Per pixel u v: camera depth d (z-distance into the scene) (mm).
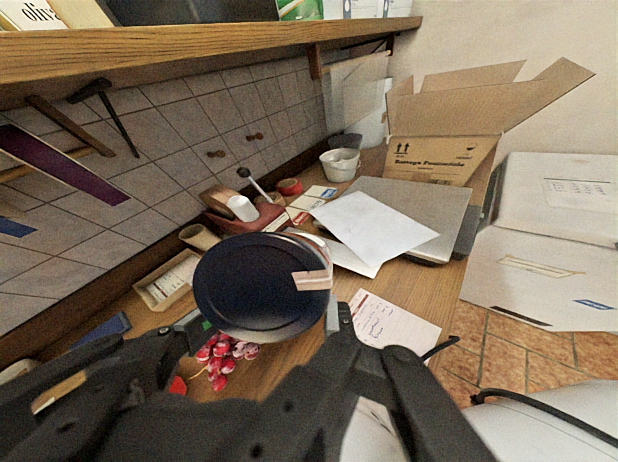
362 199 473
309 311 81
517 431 79
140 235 437
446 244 330
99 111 308
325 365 54
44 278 344
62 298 376
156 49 172
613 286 493
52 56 134
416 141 471
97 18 189
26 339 355
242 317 86
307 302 82
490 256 623
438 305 317
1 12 193
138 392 53
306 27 282
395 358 55
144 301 404
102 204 361
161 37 171
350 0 347
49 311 363
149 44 168
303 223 547
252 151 578
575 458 69
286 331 82
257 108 527
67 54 139
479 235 569
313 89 664
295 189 655
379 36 563
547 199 492
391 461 62
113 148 340
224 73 425
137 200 402
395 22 468
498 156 790
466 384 782
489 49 568
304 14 314
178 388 266
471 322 942
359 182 540
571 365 769
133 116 341
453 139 431
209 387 288
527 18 496
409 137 470
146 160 384
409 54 661
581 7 450
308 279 82
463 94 350
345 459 58
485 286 789
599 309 585
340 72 738
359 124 789
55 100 271
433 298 327
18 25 202
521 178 575
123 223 401
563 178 541
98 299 419
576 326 716
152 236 459
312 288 81
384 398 54
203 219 538
